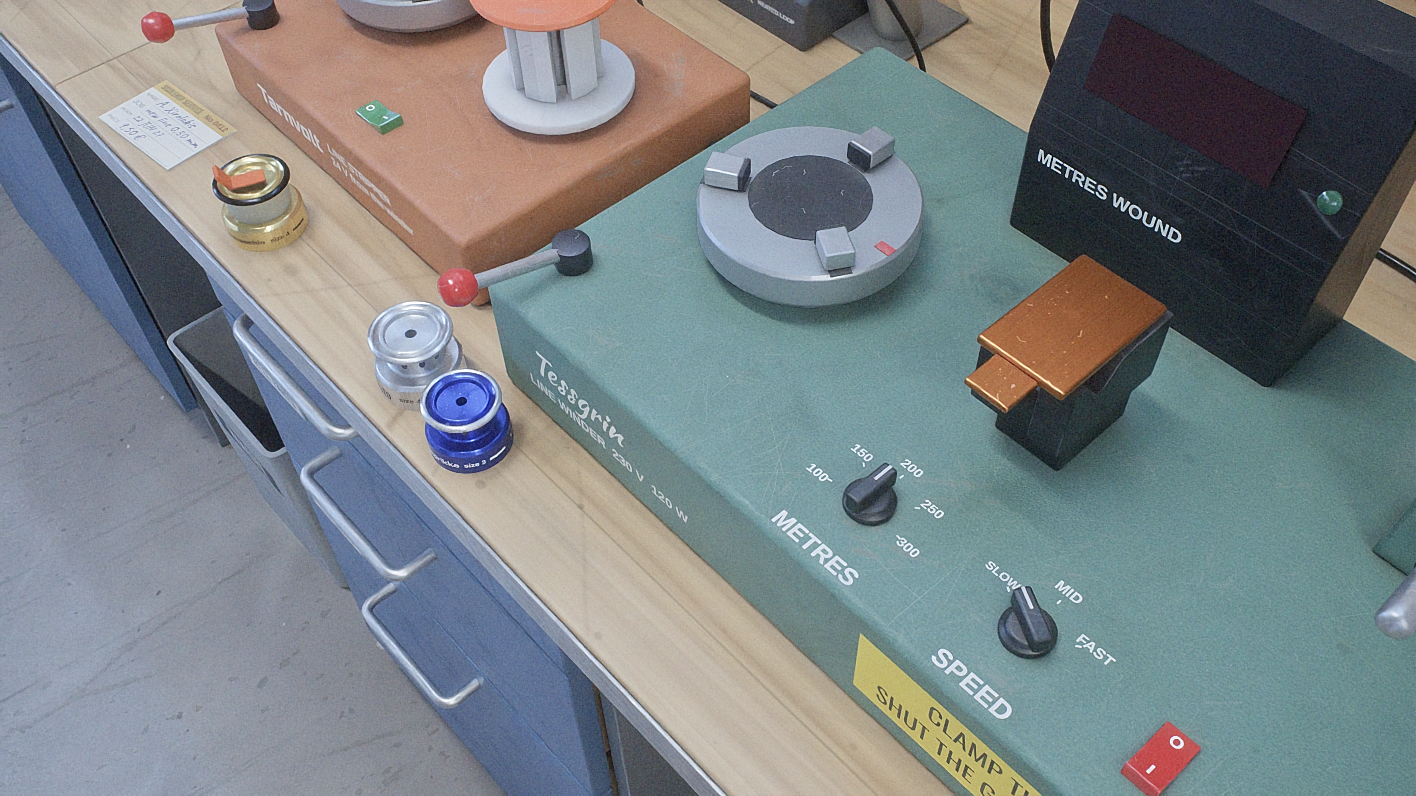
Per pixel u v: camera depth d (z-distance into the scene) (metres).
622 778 1.040
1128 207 0.659
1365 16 0.568
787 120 0.797
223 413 1.570
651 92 0.857
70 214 1.584
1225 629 0.569
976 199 0.748
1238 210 0.613
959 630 0.571
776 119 0.798
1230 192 0.613
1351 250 0.597
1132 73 0.626
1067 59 0.652
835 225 0.667
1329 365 0.663
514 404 0.768
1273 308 0.623
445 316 0.757
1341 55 0.557
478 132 0.835
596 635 0.669
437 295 0.826
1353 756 0.531
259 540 1.788
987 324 0.686
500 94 0.832
